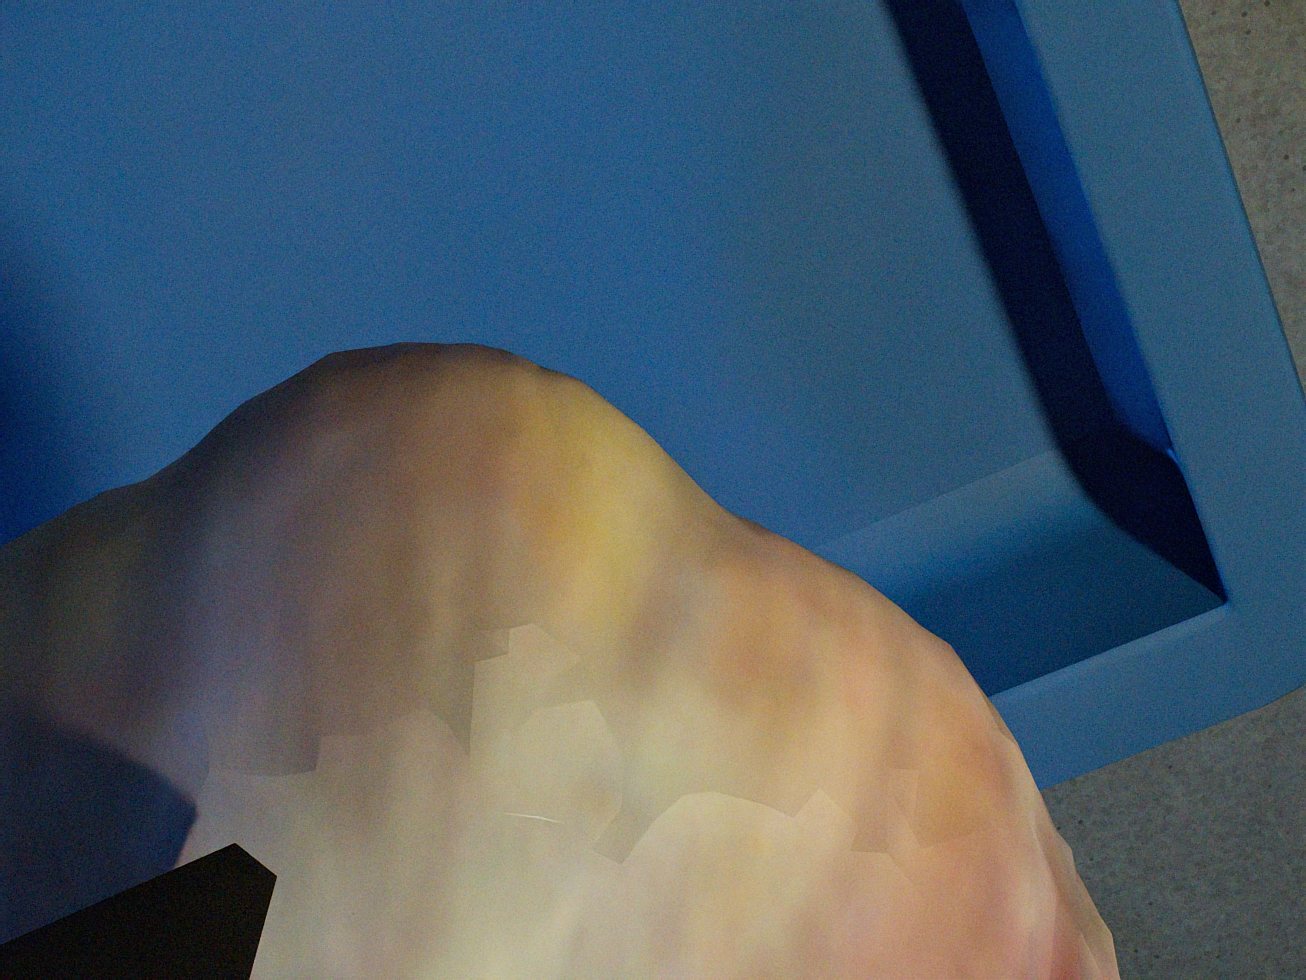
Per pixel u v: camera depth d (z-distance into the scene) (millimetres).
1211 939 1420
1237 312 227
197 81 241
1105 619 251
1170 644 246
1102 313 252
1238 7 1130
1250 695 249
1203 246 223
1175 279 225
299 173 245
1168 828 1378
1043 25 212
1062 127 218
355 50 239
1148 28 213
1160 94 216
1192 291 226
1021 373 257
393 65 240
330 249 250
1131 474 261
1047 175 244
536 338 255
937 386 258
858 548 267
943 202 247
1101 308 252
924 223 248
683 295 252
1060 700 250
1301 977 1434
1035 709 250
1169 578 251
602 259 250
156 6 237
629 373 257
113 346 256
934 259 250
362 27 238
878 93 241
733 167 245
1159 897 1404
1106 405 259
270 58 239
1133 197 221
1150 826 1377
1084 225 246
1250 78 1148
